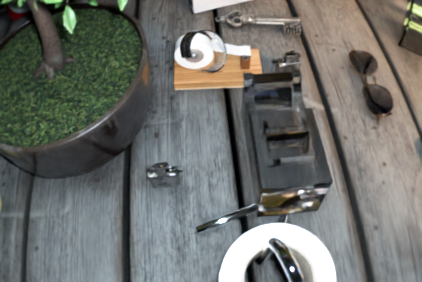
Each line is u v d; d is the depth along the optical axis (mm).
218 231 421
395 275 381
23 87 412
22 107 391
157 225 426
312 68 569
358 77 538
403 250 396
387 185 443
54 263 400
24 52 444
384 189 440
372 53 566
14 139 375
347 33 590
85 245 412
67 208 437
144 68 411
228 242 414
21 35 466
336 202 435
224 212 433
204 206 437
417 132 485
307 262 340
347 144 477
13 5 629
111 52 436
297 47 572
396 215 421
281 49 569
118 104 383
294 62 506
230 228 422
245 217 445
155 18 616
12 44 457
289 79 443
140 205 439
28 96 404
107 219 430
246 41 580
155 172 416
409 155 465
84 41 446
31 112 391
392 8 635
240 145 480
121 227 426
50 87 403
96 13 479
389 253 396
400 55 565
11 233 418
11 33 460
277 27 597
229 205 437
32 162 381
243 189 450
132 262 403
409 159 462
